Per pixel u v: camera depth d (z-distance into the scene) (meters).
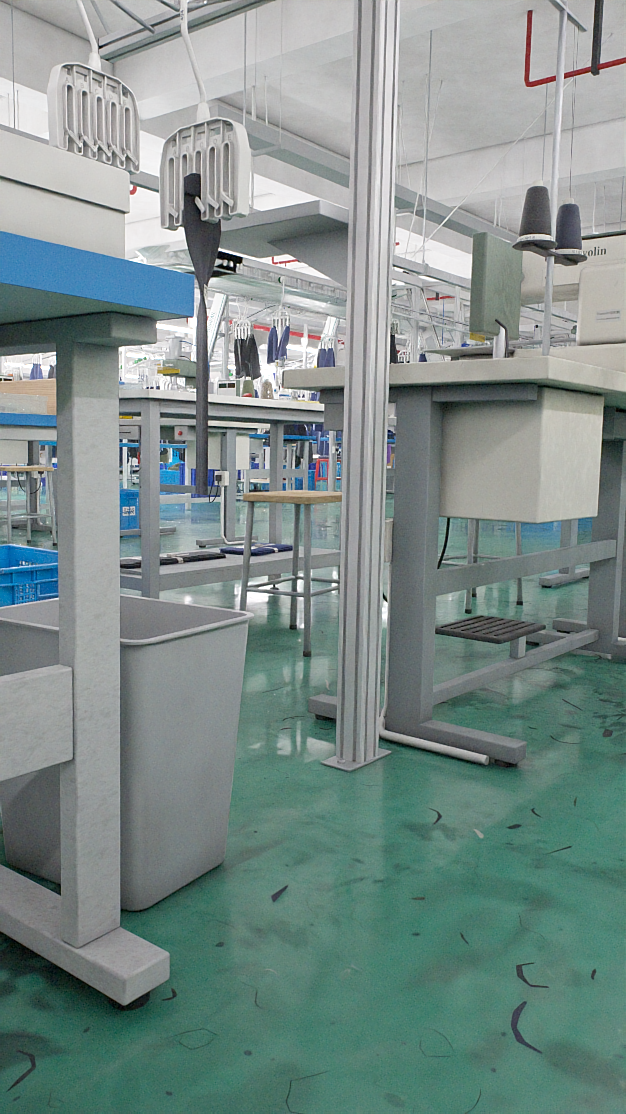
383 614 3.288
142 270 0.837
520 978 1.022
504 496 1.747
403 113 8.639
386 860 1.312
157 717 1.120
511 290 1.936
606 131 8.759
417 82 7.915
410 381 1.720
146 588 2.760
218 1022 0.936
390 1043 0.909
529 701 2.171
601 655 2.689
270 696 2.166
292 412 3.206
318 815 1.468
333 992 0.992
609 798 1.568
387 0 1.564
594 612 2.671
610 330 2.071
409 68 7.632
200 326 1.573
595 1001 0.987
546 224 1.613
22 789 1.229
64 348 0.913
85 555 0.939
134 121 1.776
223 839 1.280
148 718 1.107
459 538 6.282
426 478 1.766
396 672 1.844
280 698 2.151
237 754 1.751
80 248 0.796
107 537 0.959
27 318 0.936
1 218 0.735
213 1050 0.893
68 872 0.975
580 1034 0.930
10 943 1.076
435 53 7.339
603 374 1.740
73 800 0.960
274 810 1.484
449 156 9.819
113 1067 0.867
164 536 5.992
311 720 1.981
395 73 1.599
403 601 1.820
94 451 0.937
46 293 0.779
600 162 8.815
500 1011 0.965
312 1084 0.849
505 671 2.197
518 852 1.348
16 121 8.324
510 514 1.742
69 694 0.942
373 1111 0.816
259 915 1.151
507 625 2.333
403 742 1.818
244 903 1.180
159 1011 0.953
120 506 6.581
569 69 7.598
